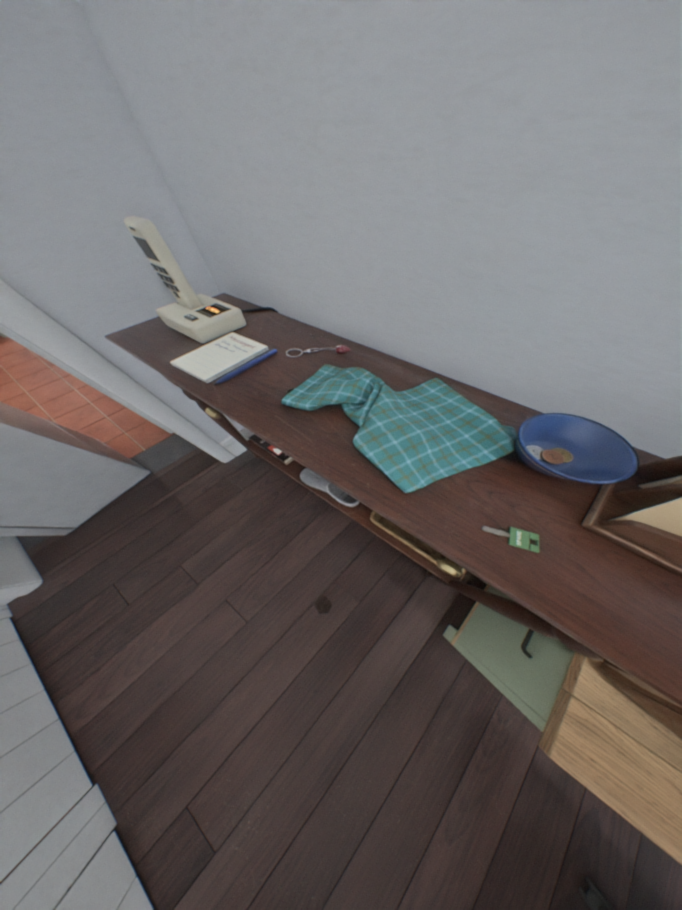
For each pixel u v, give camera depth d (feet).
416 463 0.852
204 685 2.334
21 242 1.141
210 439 3.089
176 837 1.852
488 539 0.743
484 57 0.513
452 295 0.931
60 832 1.703
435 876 1.739
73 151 1.067
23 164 1.011
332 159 0.807
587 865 1.752
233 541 3.095
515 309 0.848
